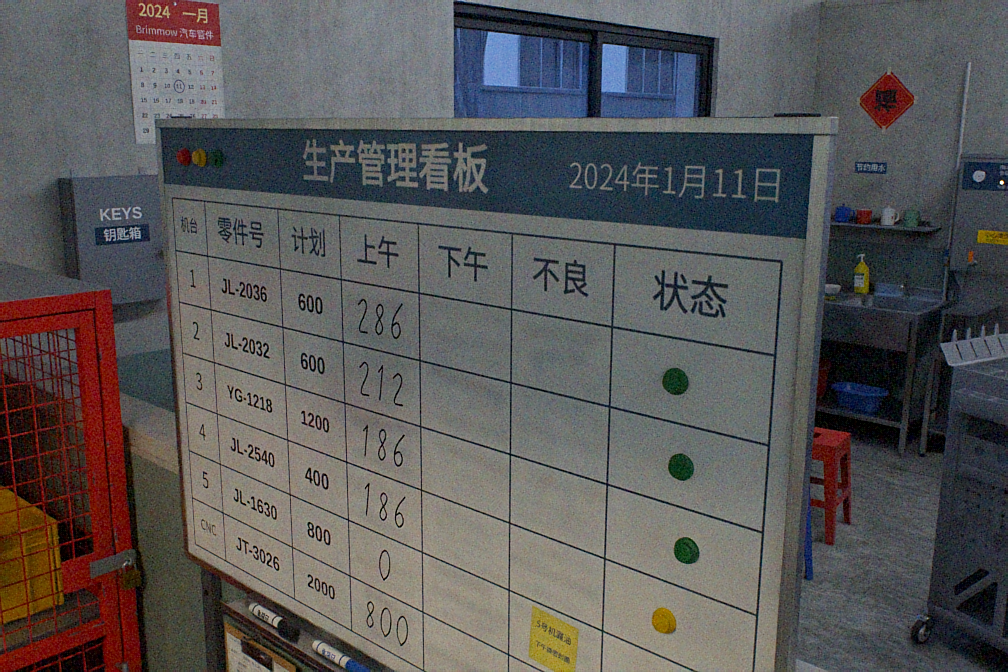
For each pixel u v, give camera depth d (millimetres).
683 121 964
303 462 1524
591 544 1138
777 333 933
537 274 1130
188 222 1650
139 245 2744
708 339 986
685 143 969
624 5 4419
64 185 2611
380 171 1291
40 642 1941
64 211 2636
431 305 1264
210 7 2893
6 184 2540
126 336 2854
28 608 1907
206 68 2913
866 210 5738
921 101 5573
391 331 1327
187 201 1642
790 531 953
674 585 1064
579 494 1139
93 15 2643
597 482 1117
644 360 1045
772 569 977
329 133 1353
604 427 1097
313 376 1470
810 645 3441
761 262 933
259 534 1650
